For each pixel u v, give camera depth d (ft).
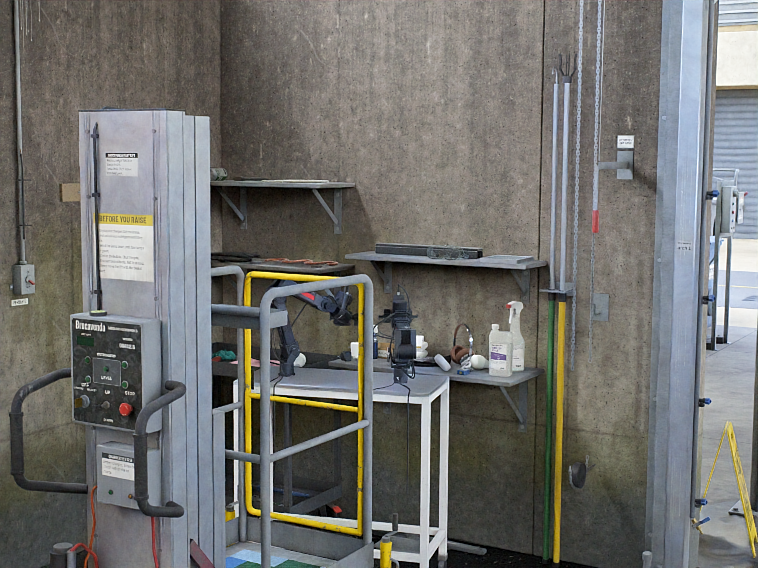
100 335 11.488
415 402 15.334
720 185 35.869
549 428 16.990
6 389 16.101
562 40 16.587
